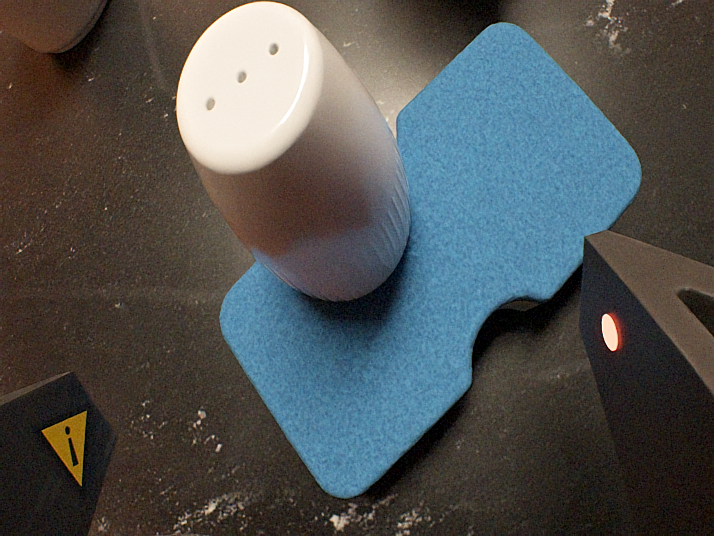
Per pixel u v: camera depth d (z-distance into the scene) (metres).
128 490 0.173
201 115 0.065
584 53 0.170
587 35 0.171
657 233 0.155
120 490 0.174
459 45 0.179
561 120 0.131
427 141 0.137
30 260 0.201
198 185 0.189
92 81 0.211
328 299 0.125
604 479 0.145
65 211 0.201
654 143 0.160
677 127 0.159
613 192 0.125
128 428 0.177
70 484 0.061
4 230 0.208
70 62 0.217
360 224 0.088
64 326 0.191
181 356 0.178
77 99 0.211
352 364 0.131
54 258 0.198
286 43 0.063
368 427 0.127
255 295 0.139
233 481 0.167
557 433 0.151
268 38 0.064
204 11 0.204
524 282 0.126
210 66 0.065
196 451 0.171
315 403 0.131
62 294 0.194
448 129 0.137
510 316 0.160
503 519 0.149
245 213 0.073
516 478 0.151
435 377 0.126
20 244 0.204
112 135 0.202
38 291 0.197
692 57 0.162
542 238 0.127
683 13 0.165
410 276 0.132
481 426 0.156
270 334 0.136
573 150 0.129
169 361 0.179
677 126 0.159
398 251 0.121
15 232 0.206
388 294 0.132
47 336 0.192
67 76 0.216
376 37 0.186
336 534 0.158
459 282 0.129
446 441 0.157
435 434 0.158
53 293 0.195
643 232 0.156
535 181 0.130
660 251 0.054
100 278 0.191
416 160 0.137
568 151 0.130
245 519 0.164
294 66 0.062
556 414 0.152
